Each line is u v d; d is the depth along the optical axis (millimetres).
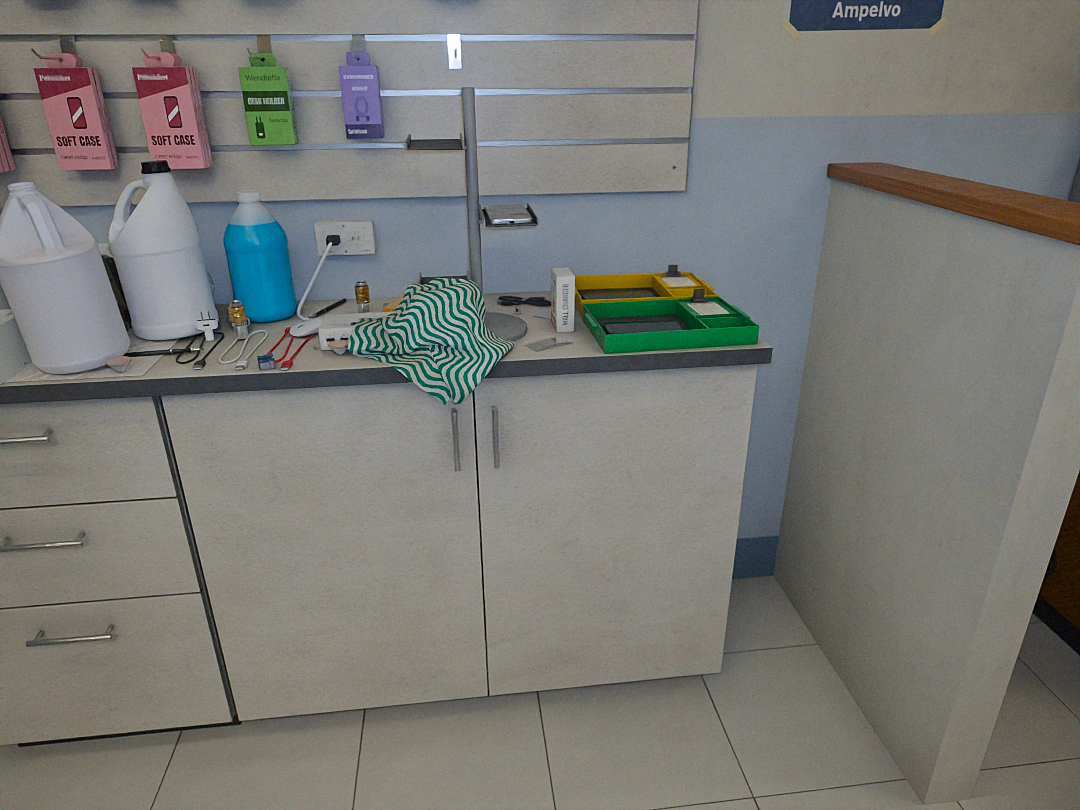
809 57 1588
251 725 1679
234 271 1468
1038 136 1723
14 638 1444
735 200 1695
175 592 1447
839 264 1690
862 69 1612
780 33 1561
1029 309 1138
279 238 1469
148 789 1530
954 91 1656
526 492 1455
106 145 1423
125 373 1258
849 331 1664
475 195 1343
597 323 1381
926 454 1412
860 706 1711
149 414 1293
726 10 1530
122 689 1526
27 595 1409
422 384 1283
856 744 1622
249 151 1508
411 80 1492
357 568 1477
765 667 1833
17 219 1171
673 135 1600
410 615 1541
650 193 1664
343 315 1415
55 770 1573
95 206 1531
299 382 1273
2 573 1383
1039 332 1121
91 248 1221
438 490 1428
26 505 1334
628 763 1581
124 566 1410
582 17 1484
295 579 1470
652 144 1602
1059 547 1893
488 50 1487
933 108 1666
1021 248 1147
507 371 1313
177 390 1251
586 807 1487
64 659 1478
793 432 1971
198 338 1426
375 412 1345
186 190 1523
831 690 1763
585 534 1513
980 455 1264
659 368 1348
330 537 1440
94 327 1237
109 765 1584
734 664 1843
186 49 1421
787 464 2011
